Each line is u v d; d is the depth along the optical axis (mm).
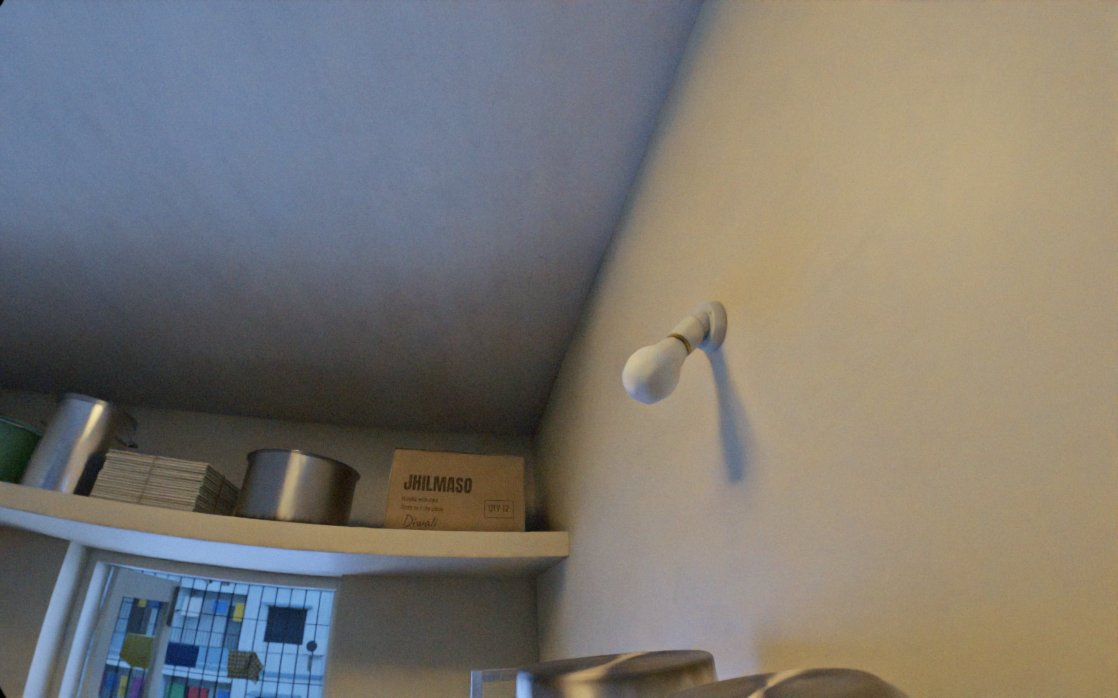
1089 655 125
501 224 929
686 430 559
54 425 909
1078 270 156
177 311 1048
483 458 1256
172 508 935
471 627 1413
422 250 971
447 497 1156
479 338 1276
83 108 557
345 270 998
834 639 280
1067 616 140
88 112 566
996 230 199
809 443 341
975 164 210
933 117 237
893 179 272
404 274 1030
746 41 463
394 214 878
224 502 1136
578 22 599
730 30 500
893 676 225
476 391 1545
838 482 305
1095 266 148
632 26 607
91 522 790
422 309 1146
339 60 604
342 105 668
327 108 667
